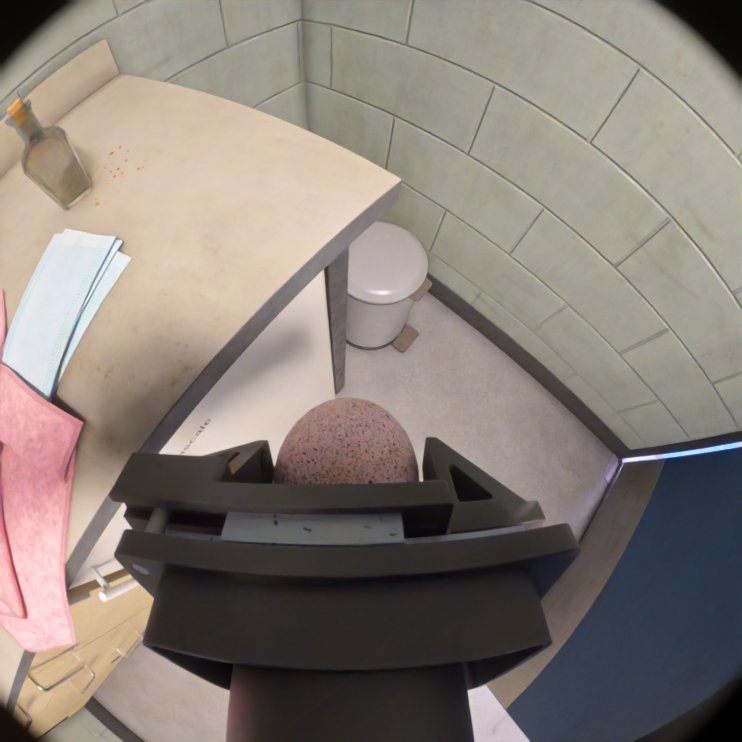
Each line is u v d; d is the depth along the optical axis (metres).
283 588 0.061
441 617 0.055
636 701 0.358
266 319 0.243
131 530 0.064
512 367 1.192
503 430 1.137
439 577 0.062
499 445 1.125
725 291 0.405
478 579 0.062
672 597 0.512
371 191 0.254
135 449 0.197
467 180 0.715
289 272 0.232
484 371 1.181
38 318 0.198
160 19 0.282
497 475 1.101
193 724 0.782
